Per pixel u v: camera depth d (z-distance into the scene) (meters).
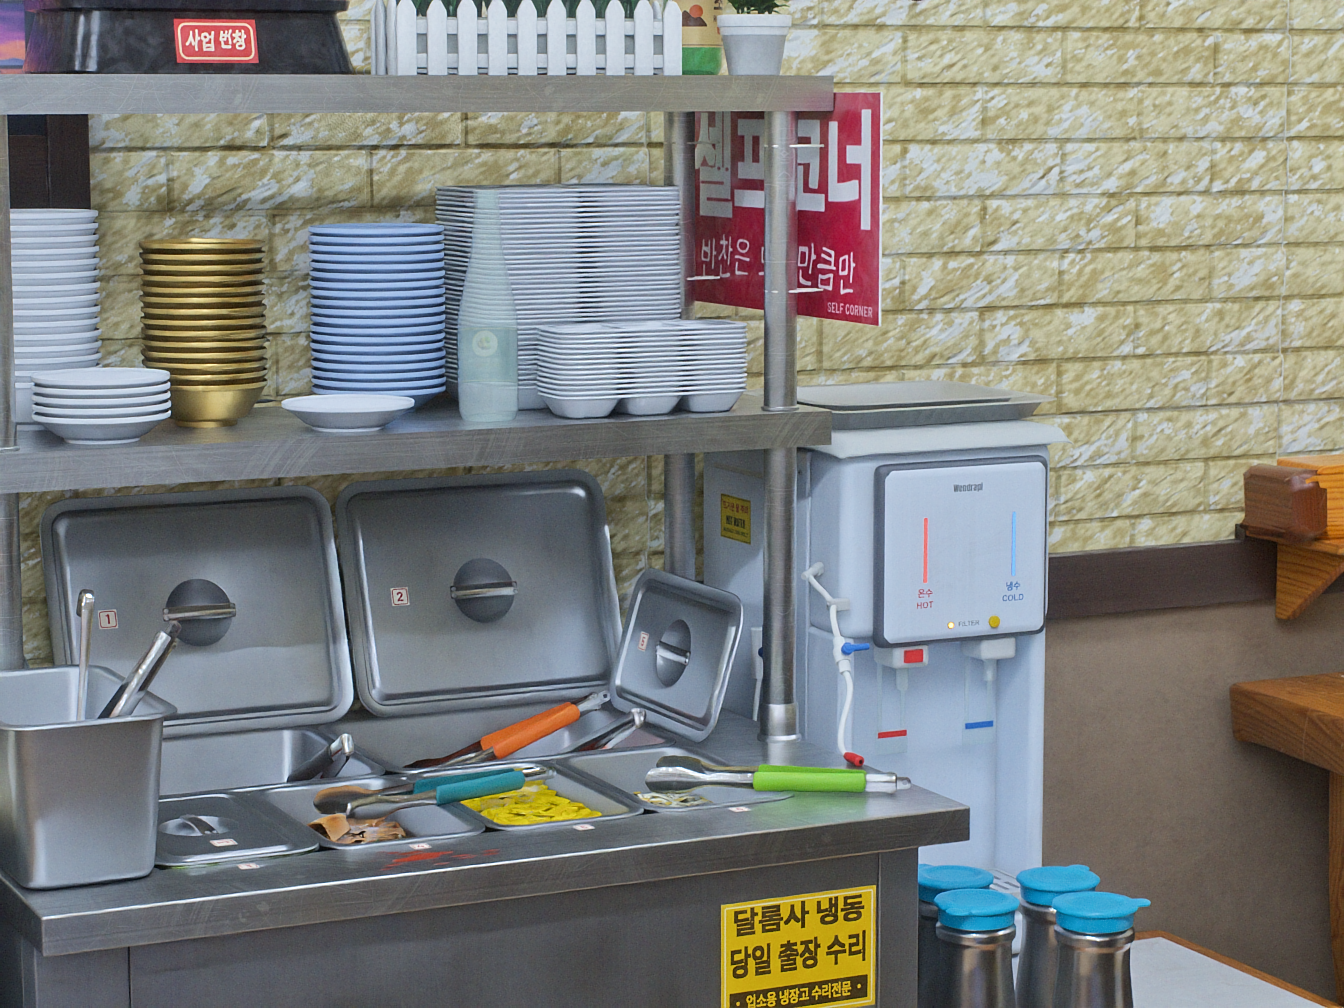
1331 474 3.727
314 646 3.300
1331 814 3.793
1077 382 3.762
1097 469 3.798
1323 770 4.003
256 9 2.929
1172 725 3.887
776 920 2.875
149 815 2.626
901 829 2.877
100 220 3.204
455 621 3.375
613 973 2.807
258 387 3.002
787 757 3.121
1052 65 3.691
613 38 3.020
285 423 3.038
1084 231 3.740
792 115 3.110
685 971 2.840
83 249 2.955
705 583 3.514
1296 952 4.019
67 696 2.819
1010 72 3.667
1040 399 3.394
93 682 2.814
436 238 3.105
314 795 2.989
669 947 2.829
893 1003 2.944
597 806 2.960
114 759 2.600
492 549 3.411
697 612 3.250
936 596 3.239
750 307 3.311
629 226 3.174
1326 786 4.008
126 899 2.574
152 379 2.854
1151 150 3.769
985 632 3.273
